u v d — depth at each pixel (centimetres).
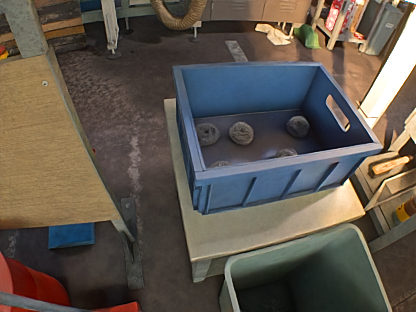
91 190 61.1
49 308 40.1
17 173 49.3
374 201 97.2
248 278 72.8
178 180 58.1
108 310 74.8
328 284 65.1
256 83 63.4
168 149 127.9
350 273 56.2
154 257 95.5
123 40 190.8
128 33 197.2
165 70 167.4
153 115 141.3
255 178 44.0
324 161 43.8
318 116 66.1
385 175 109.8
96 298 82.9
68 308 48.5
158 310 83.0
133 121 137.7
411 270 93.3
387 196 102.5
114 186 113.1
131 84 156.8
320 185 54.1
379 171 102.8
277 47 198.9
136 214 105.9
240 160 62.0
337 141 59.4
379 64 207.1
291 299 86.7
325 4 221.2
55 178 53.9
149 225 103.5
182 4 189.0
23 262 86.4
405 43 50.8
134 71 165.3
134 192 112.2
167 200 111.2
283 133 68.5
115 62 171.2
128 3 177.7
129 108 143.6
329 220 54.0
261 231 51.9
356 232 54.7
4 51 39.2
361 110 72.5
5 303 28.0
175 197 112.4
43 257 89.3
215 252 48.7
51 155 47.5
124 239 93.6
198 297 87.2
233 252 49.8
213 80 60.0
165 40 192.5
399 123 156.6
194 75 57.6
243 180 45.4
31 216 66.0
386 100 65.1
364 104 70.9
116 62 171.2
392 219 95.2
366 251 51.3
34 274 66.7
